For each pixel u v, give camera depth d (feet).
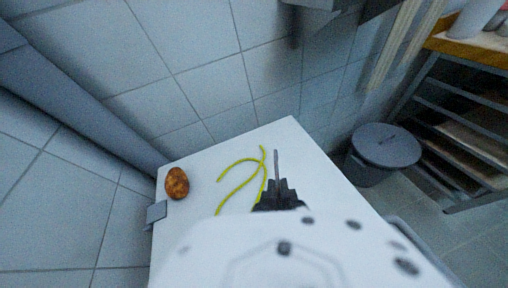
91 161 1.512
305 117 2.924
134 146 1.729
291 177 1.519
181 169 1.686
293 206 0.343
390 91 3.320
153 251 1.325
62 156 1.291
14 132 1.070
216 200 1.510
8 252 0.855
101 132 1.454
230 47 1.631
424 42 2.550
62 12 1.096
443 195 3.587
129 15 1.218
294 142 1.781
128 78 1.509
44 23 1.102
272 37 1.707
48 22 1.105
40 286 0.914
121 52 1.357
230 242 0.204
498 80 5.163
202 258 0.187
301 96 2.498
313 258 0.166
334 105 2.982
